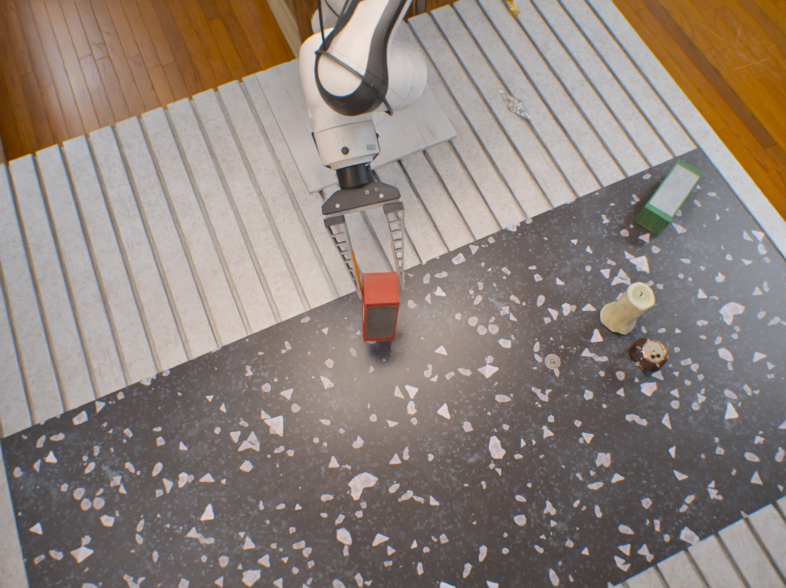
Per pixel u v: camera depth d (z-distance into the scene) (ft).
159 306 3.533
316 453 3.197
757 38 7.537
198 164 3.892
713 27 7.615
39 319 3.516
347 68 2.321
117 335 3.475
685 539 3.008
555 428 3.222
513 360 3.365
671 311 3.454
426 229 3.687
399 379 3.337
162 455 3.208
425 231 3.682
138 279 3.599
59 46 7.699
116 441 3.239
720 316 3.437
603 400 3.273
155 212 3.767
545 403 3.273
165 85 7.431
